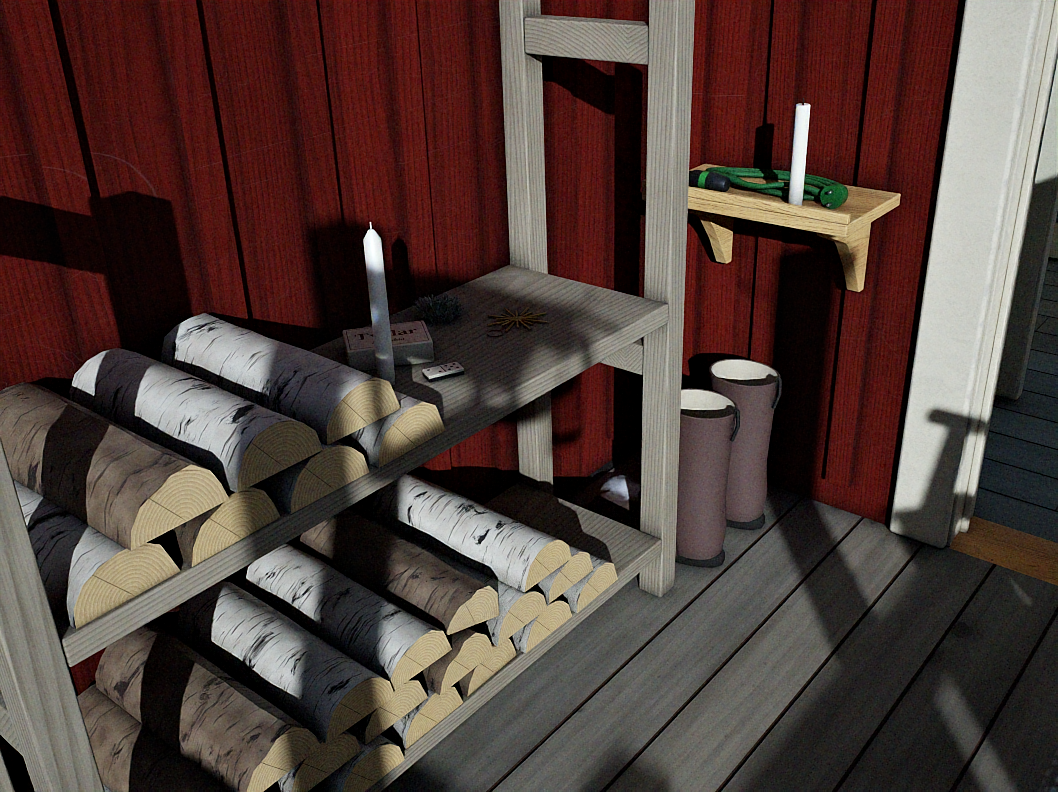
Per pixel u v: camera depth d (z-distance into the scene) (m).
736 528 1.931
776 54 1.713
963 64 1.529
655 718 1.507
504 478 1.865
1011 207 1.590
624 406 2.123
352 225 1.453
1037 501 1.977
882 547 1.862
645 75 1.903
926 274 1.682
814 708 1.514
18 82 1.050
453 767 1.437
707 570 1.819
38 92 1.060
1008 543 1.847
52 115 1.077
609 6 1.761
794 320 1.891
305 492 1.053
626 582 1.642
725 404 1.751
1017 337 2.264
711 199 1.658
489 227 1.654
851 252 1.679
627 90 1.844
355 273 1.481
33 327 1.138
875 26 1.595
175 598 0.962
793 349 1.915
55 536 0.935
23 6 1.028
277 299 1.386
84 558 0.905
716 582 1.787
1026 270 2.201
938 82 1.581
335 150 1.395
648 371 1.589
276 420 1.003
